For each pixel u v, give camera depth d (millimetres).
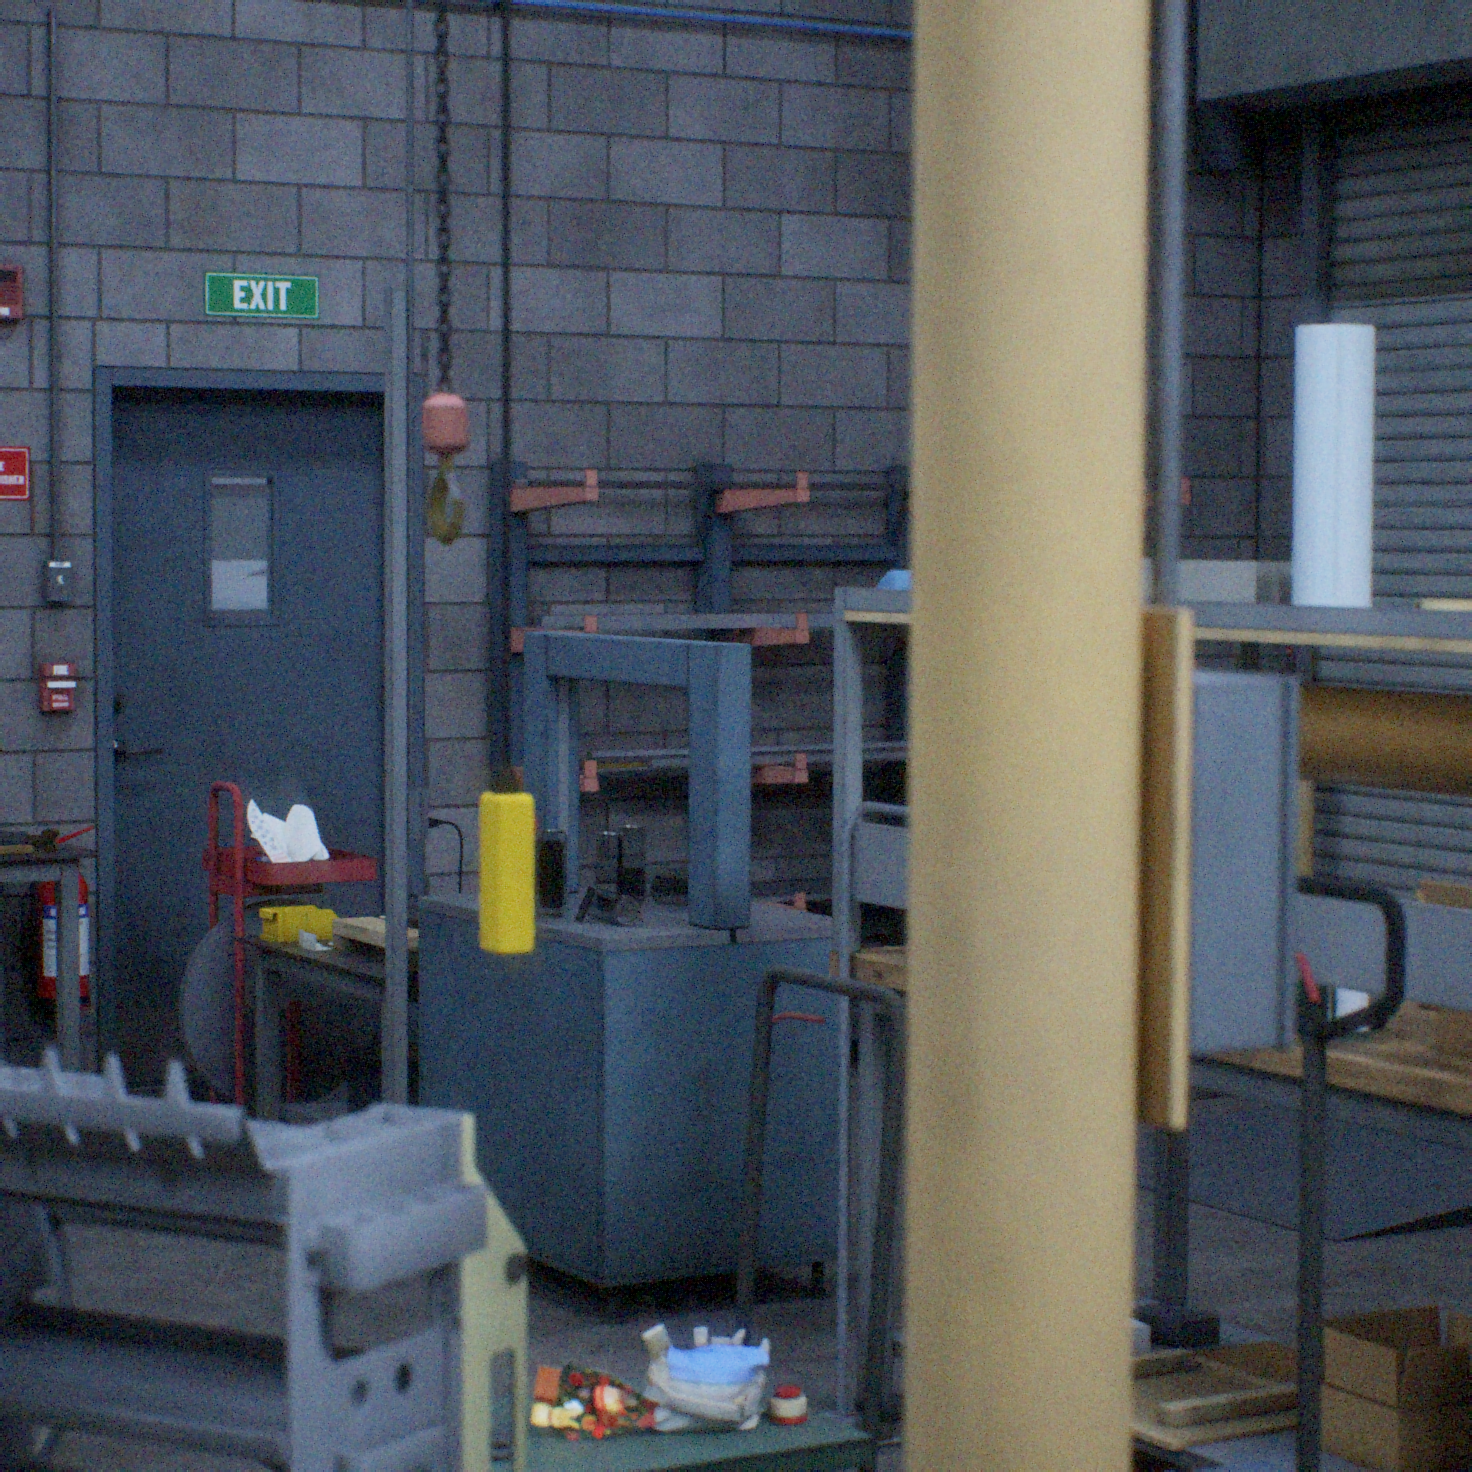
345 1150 3646
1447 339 11086
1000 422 3251
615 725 10812
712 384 10914
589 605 10743
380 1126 3782
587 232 10666
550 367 10631
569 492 10130
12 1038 9904
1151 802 3375
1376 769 5159
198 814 10313
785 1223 7489
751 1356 5379
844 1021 6304
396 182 10339
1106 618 3282
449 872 10559
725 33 10869
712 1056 7375
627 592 10807
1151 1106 3389
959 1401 3325
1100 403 3263
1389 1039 5319
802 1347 7143
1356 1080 5115
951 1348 3327
